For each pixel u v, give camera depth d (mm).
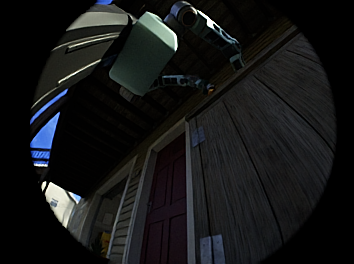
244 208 239
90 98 2561
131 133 3309
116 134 3050
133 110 2703
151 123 2887
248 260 177
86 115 2730
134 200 1844
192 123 584
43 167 4133
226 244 221
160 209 1567
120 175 3321
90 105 2795
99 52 375
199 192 345
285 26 1452
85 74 380
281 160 237
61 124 2522
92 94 2632
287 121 268
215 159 366
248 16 1807
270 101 332
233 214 247
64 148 3378
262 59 451
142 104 2799
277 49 426
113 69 531
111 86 2560
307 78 277
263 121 317
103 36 327
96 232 3726
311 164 193
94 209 3746
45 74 195
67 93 2096
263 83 389
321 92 234
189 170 1320
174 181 1686
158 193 1794
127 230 1537
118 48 532
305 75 285
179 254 1033
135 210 1675
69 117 2800
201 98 2098
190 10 499
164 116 2833
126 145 3578
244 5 1709
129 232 1458
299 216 166
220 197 290
